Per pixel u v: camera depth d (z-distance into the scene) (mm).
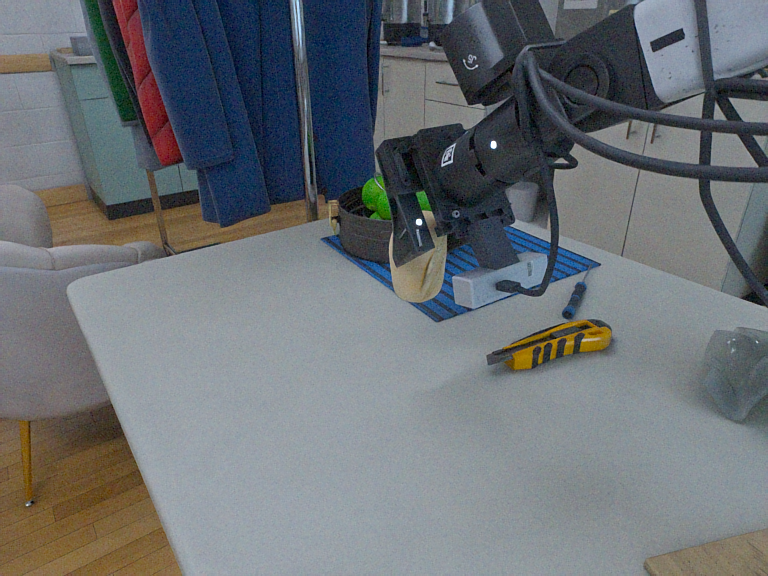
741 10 271
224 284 825
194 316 740
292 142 1187
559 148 375
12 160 3345
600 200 2197
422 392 585
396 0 3145
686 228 1947
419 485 472
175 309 759
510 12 368
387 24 3233
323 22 1103
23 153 3363
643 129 1975
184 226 3170
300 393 587
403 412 557
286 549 419
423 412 556
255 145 1159
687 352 643
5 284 1073
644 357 635
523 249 914
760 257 2018
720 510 445
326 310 748
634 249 2134
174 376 619
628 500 454
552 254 379
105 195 3155
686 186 1907
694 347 652
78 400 1299
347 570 402
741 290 2032
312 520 442
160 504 462
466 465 491
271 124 1157
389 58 3042
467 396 578
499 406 562
